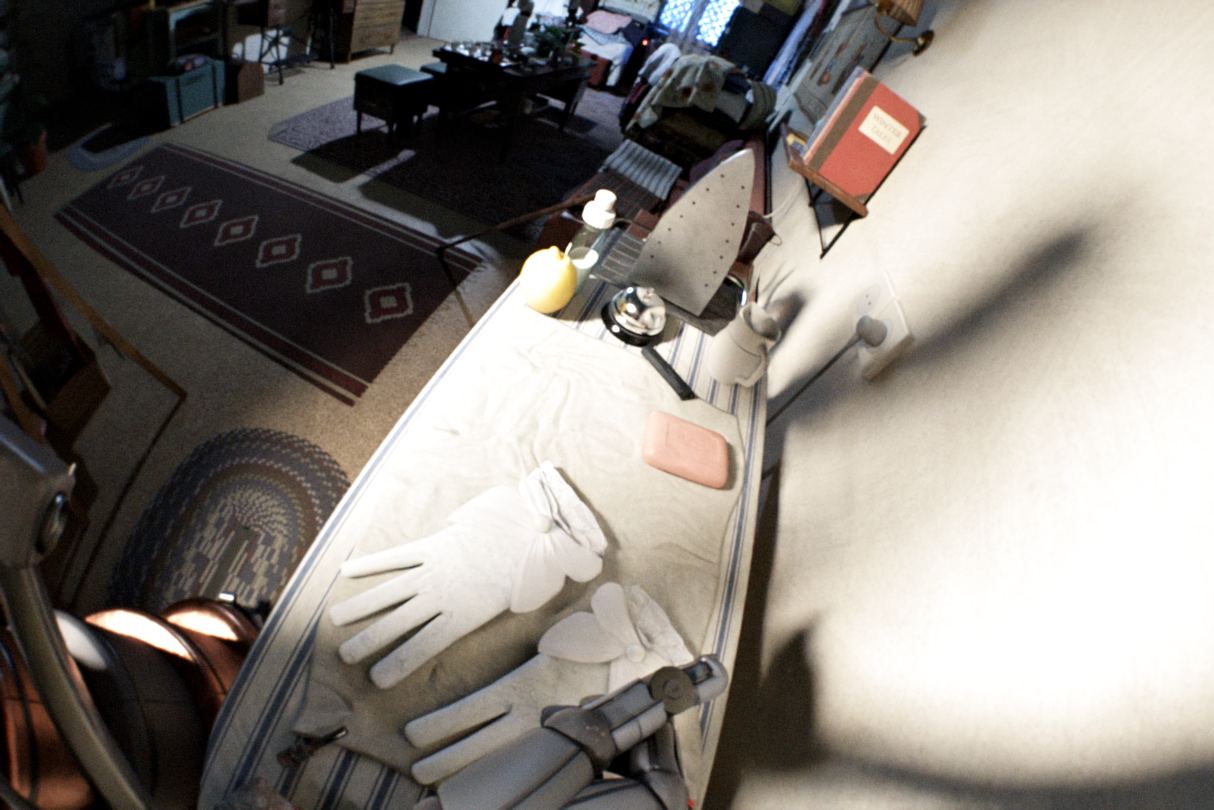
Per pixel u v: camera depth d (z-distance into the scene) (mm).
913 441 382
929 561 297
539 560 314
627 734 89
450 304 1601
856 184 671
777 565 511
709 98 1946
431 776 209
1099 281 208
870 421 466
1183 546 102
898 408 426
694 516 412
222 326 1160
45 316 538
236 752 167
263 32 1919
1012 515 237
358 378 1277
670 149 2127
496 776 67
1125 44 148
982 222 374
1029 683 162
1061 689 139
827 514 467
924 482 344
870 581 351
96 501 693
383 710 229
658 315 508
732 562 399
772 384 800
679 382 494
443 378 400
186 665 373
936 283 433
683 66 1957
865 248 649
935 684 229
